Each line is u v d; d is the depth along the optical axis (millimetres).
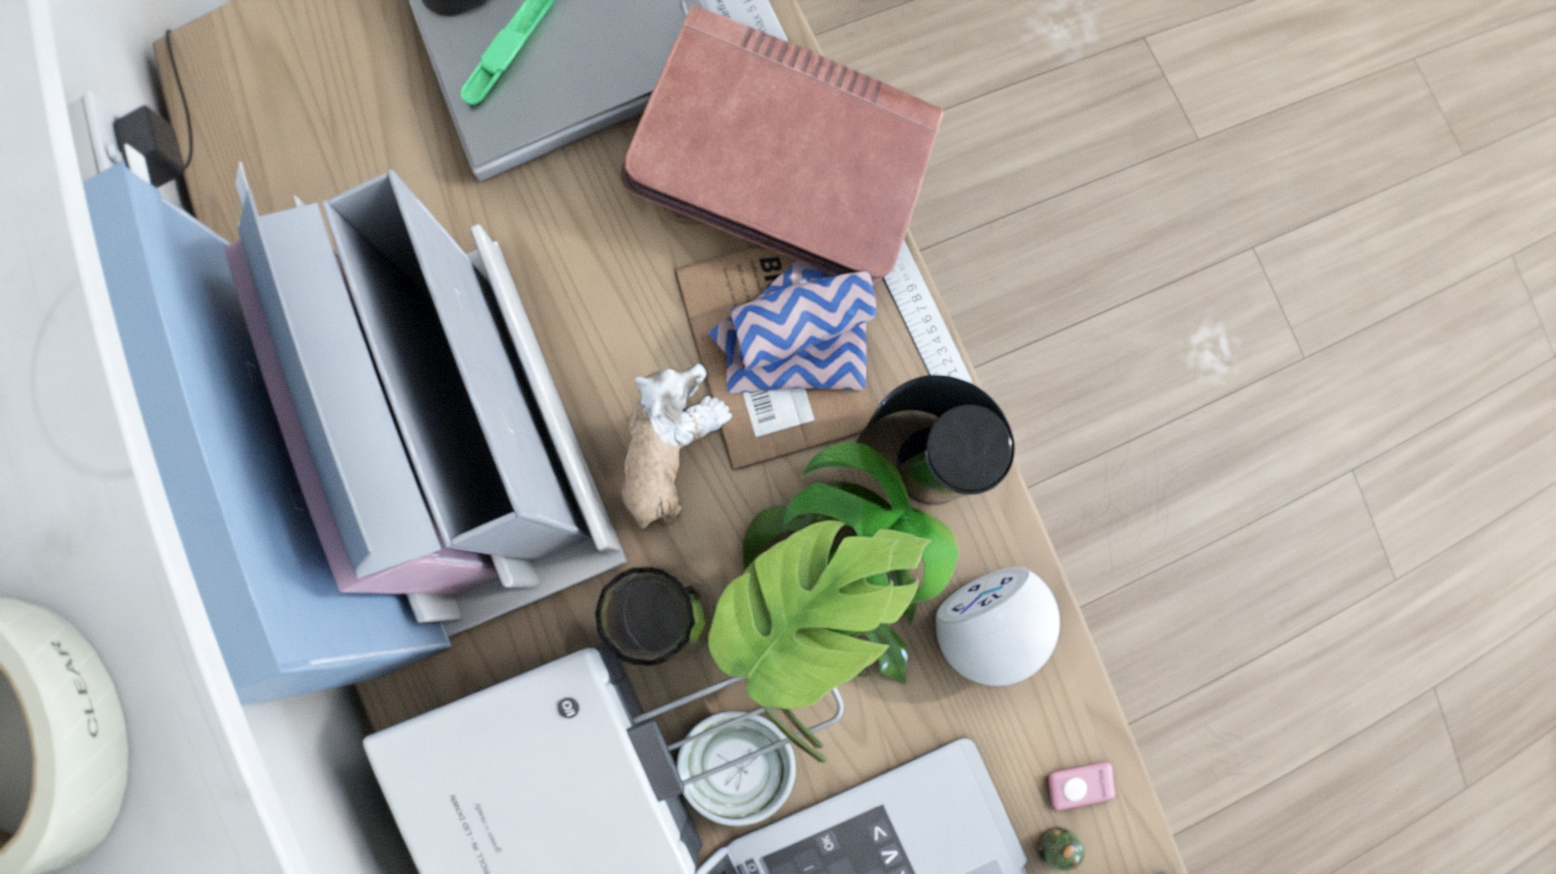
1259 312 1846
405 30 1120
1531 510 1807
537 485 862
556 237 1093
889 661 1030
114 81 1022
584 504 963
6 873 318
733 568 1057
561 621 1050
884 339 1083
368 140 1105
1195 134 1883
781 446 1066
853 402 1071
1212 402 1827
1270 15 1914
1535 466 1817
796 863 1012
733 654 956
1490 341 1844
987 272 1850
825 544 968
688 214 1045
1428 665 1774
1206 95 1892
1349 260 1859
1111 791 1020
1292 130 1886
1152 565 1795
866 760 1036
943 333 1081
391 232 868
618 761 884
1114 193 1868
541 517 817
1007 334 1838
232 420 727
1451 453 1819
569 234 1094
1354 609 1786
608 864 874
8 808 367
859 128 1063
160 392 652
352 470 732
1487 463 1817
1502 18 1925
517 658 1046
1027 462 1814
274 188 1099
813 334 1038
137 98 1076
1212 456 1816
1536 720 1761
